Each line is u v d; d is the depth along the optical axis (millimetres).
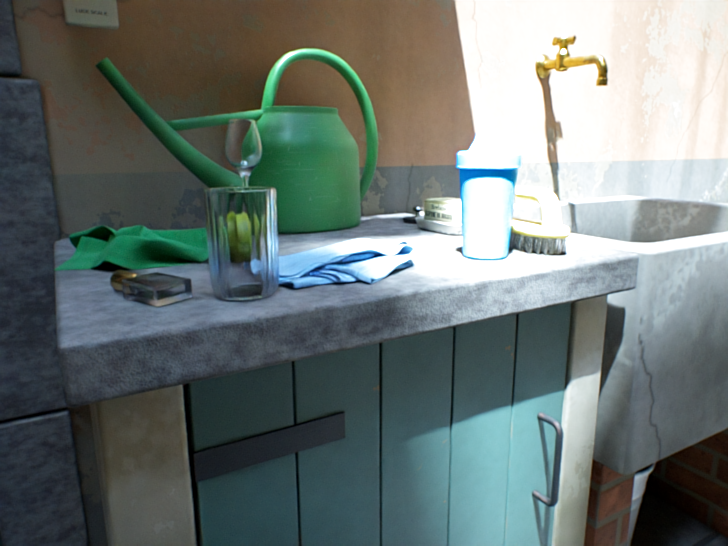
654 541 1310
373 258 619
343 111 1062
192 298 503
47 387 863
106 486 459
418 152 1168
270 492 543
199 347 432
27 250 814
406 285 547
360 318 505
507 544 752
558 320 715
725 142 1758
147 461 470
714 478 1327
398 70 1105
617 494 882
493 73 1229
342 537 601
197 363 434
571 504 805
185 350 427
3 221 792
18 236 805
